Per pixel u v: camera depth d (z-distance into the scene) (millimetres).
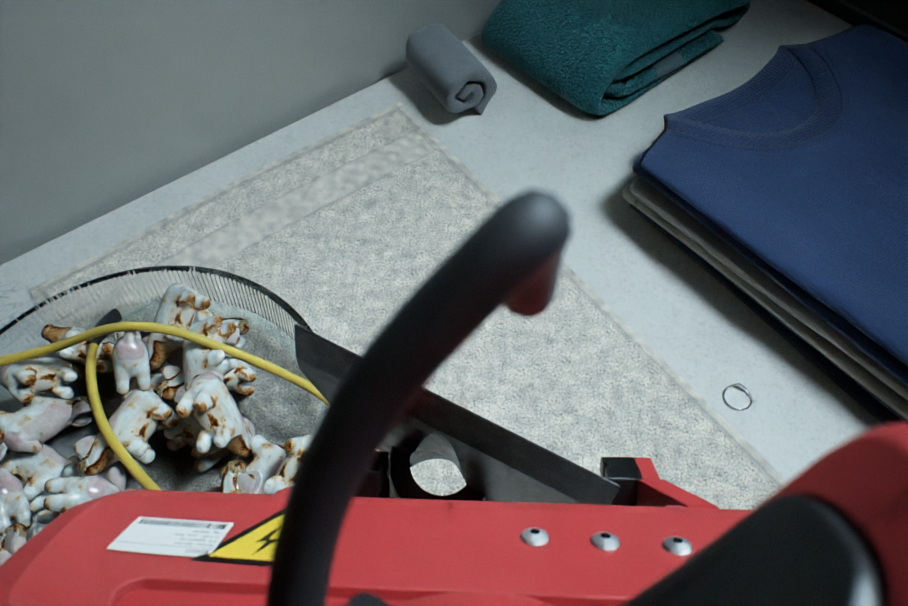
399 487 233
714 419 514
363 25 712
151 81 621
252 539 163
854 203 552
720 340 556
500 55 756
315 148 697
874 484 61
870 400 513
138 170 669
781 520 64
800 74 649
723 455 498
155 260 626
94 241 648
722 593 64
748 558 64
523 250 57
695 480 489
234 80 667
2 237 632
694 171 580
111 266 625
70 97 589
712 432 508
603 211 637
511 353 554
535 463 198
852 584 53
